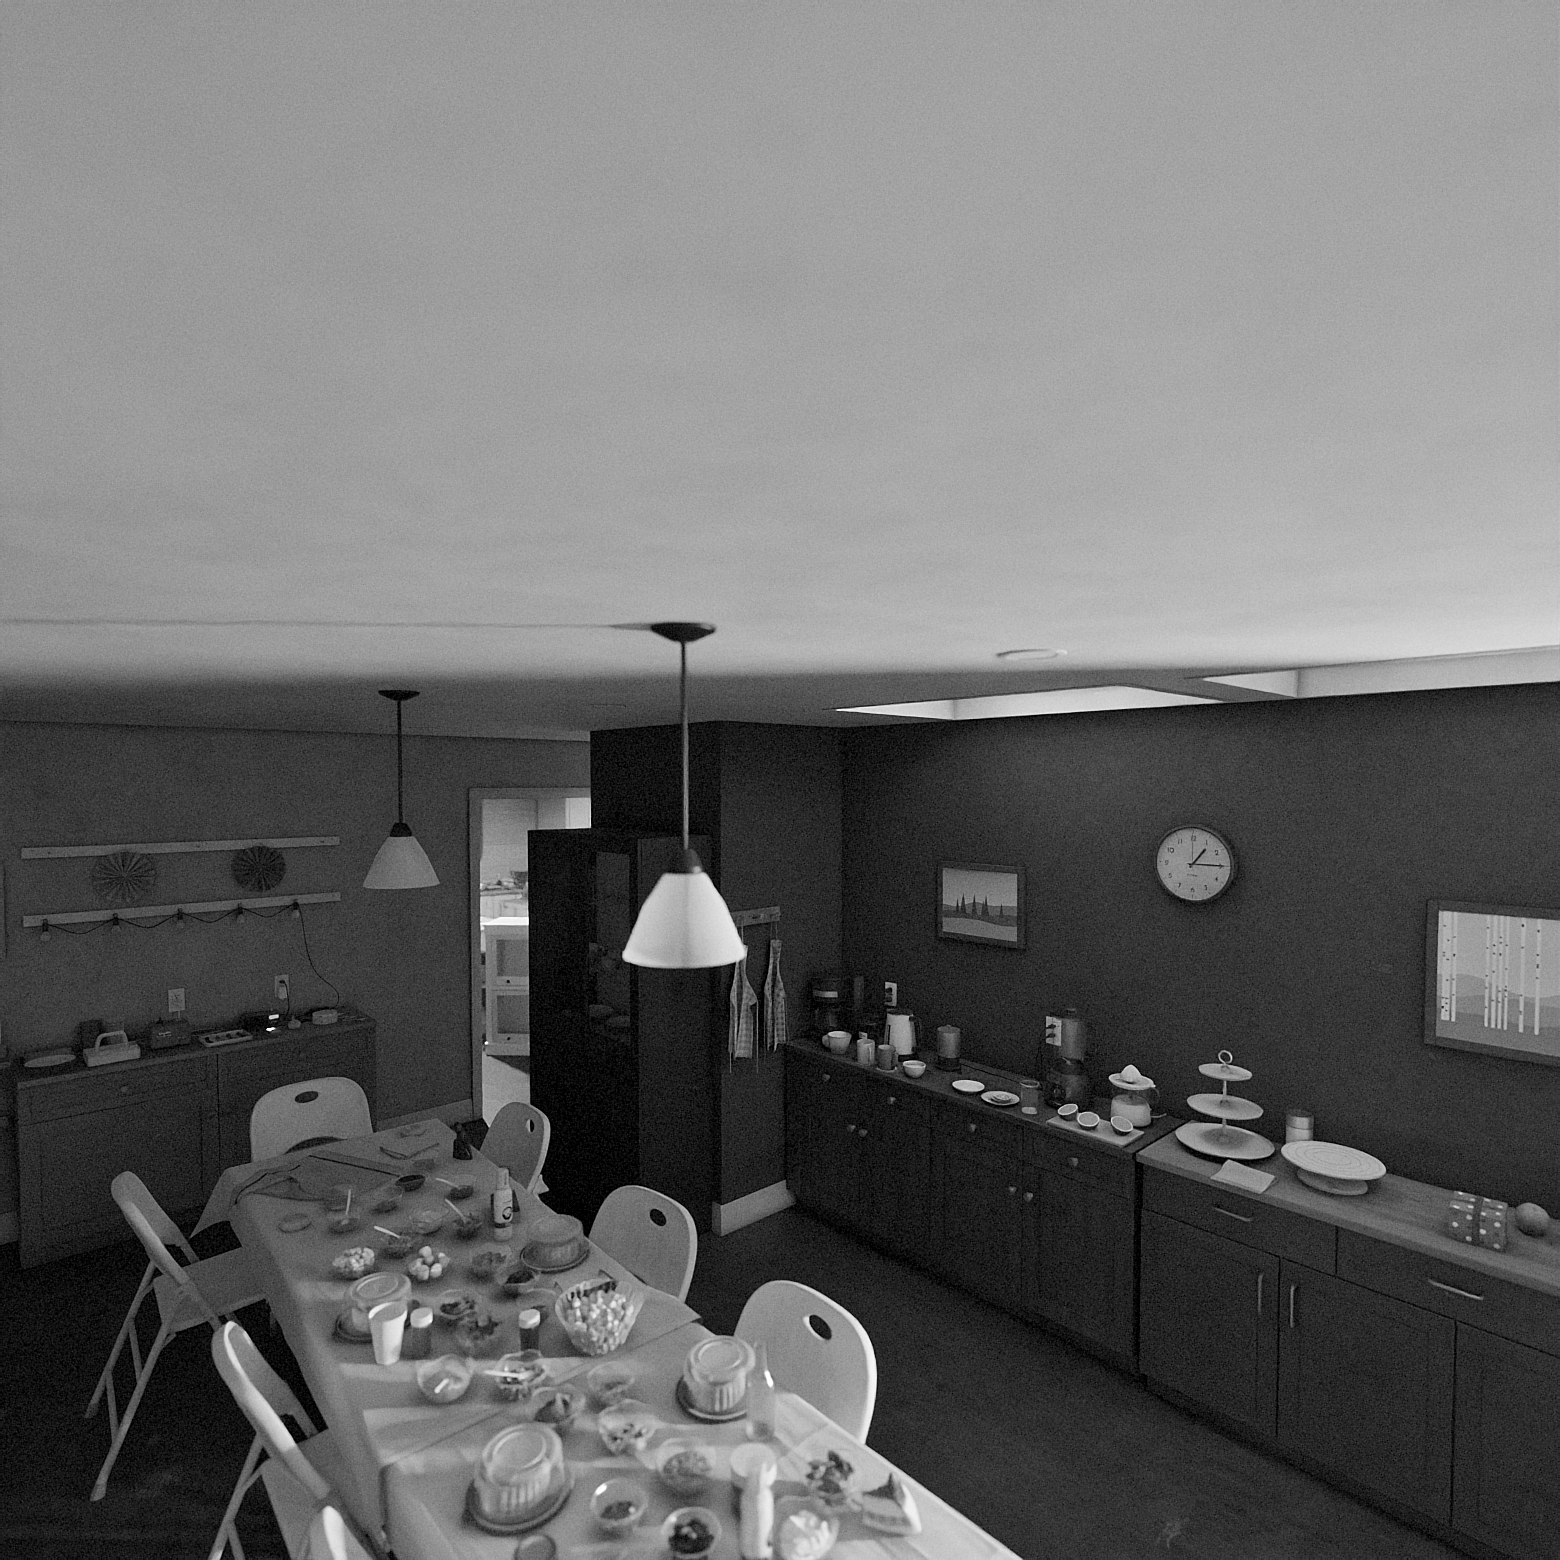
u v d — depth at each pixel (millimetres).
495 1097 6070
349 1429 2026
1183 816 3395
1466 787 2754
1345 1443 2641
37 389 661
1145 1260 3085
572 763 6089
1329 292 532
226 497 911
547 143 408
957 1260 3705
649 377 643
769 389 662
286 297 536
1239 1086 3266
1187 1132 3195
